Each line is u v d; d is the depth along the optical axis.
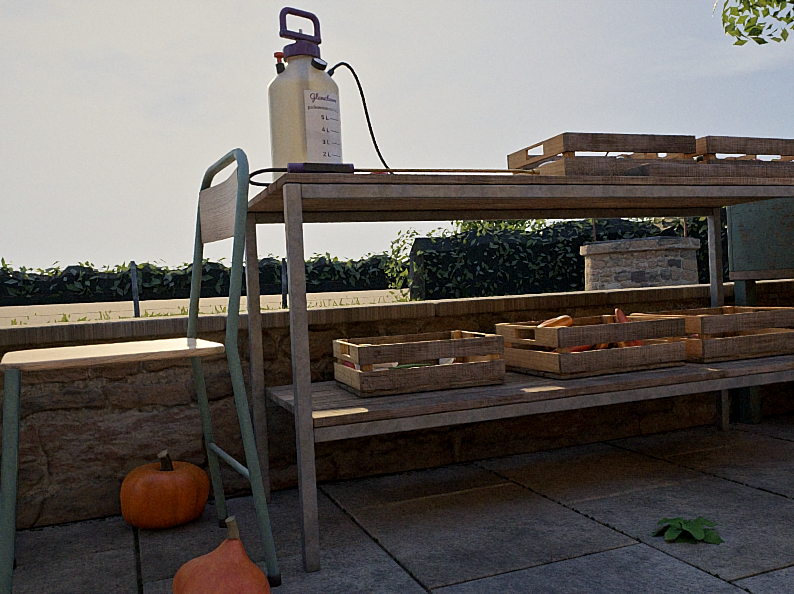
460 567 1.374
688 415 2.510
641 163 1.821
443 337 1.922
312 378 2.022
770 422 2.514
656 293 2.423
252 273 1.834
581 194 1.619
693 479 1.880
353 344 1.661
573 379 1.732
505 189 1.548
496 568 1.361
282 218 1.868
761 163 1.956
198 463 1.903
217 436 1.919
